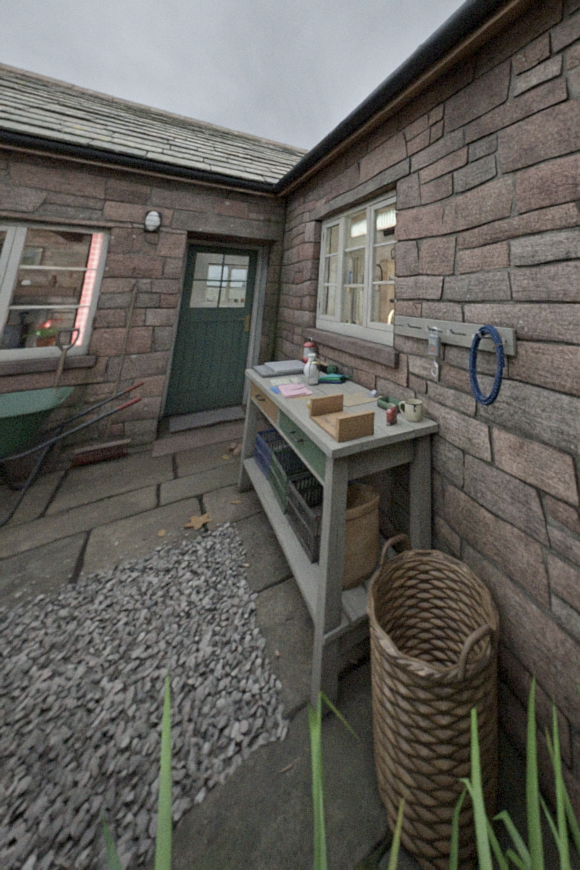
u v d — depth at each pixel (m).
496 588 1.283
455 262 1.652
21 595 1.722
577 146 1.207
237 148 5.253
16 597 1.715
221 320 4.242
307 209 3.543
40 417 2.299
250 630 1.502
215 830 1.035
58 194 3.103
